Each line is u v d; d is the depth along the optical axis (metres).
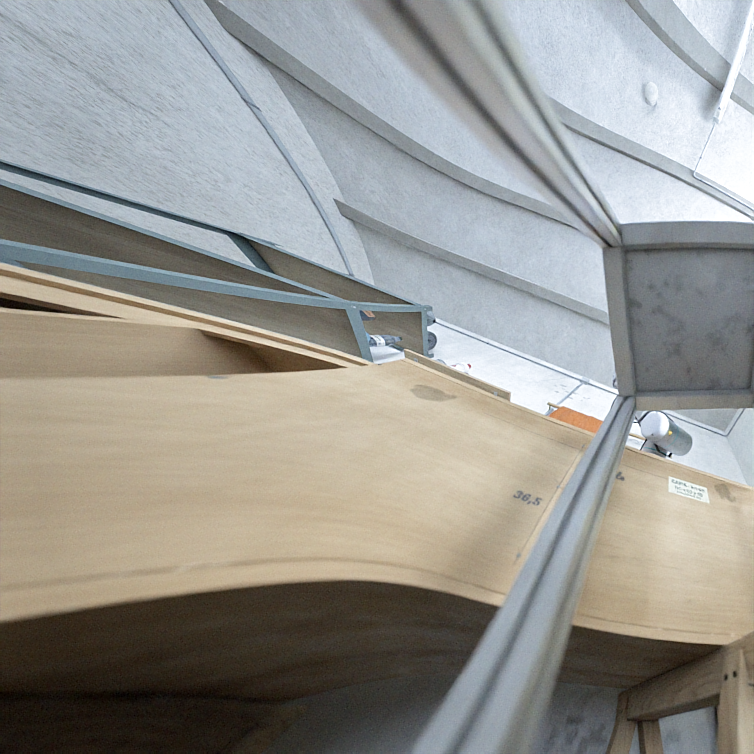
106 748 0.235
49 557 0.163
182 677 0.226
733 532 0.443
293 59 1.254
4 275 0.440
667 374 0.484
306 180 1.393
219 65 1.240
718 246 0.365
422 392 0.385
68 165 1.134
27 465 0.192
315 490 0.205
